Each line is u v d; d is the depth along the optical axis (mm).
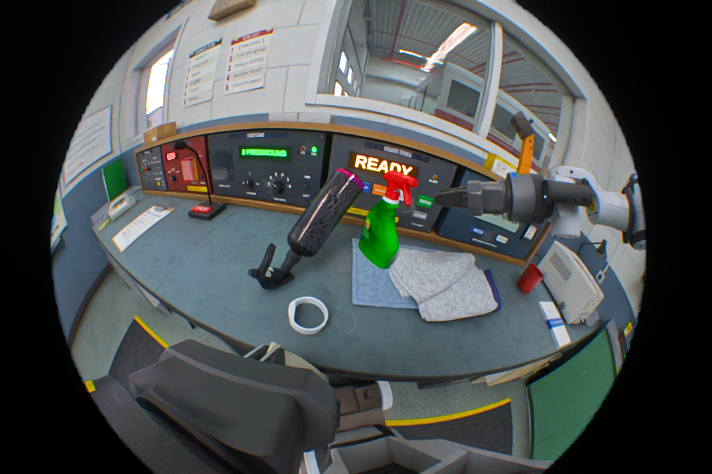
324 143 464
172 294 274
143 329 626
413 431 590
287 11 249
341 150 471
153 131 421
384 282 420
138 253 315
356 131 425
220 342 825
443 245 607
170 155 483
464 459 63
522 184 183
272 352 126
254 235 487
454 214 538
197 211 502
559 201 132
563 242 689
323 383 83
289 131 446
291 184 553
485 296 341
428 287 366
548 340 289
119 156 596
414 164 467
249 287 348
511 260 595
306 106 572
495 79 382
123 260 270
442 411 675
